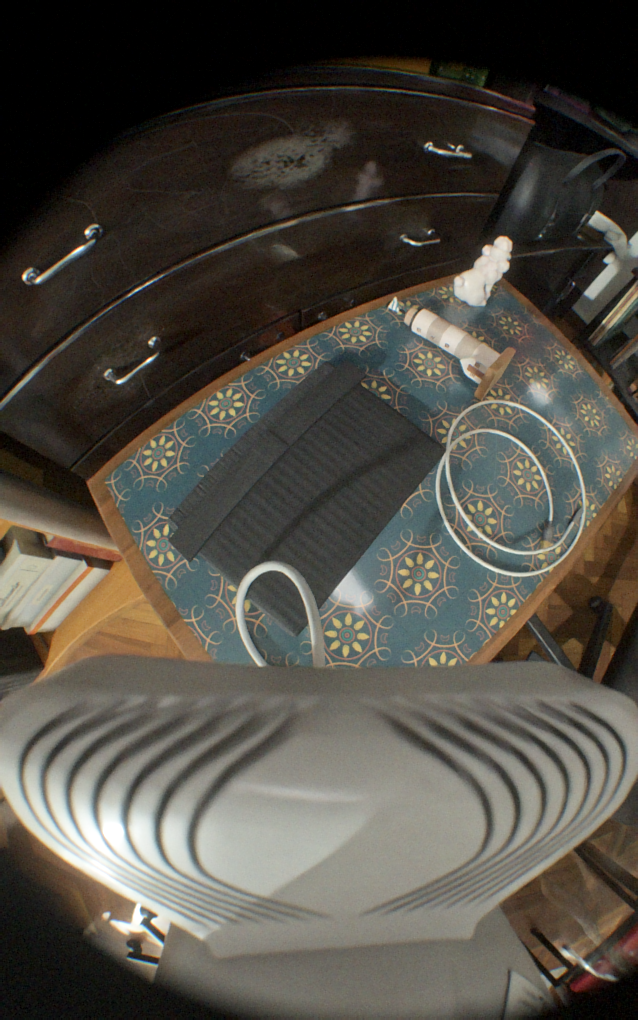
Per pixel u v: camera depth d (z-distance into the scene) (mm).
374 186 242
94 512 379
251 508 281
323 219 259
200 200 157
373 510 300
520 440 362
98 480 271
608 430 400
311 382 310
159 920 525
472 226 393
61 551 503
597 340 873
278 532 282
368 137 169
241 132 113
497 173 280
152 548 272
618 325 809
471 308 390
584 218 466
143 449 283
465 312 386
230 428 303
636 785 410
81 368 216
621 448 400
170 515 266
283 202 210
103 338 211
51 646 601
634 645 471
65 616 622
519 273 608
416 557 317
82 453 301
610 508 380
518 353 390
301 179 192
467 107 151
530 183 334
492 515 339
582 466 376
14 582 396
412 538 319
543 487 358
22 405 182
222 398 306
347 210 261
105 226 120
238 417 307
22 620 475
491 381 322
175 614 270
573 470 372
